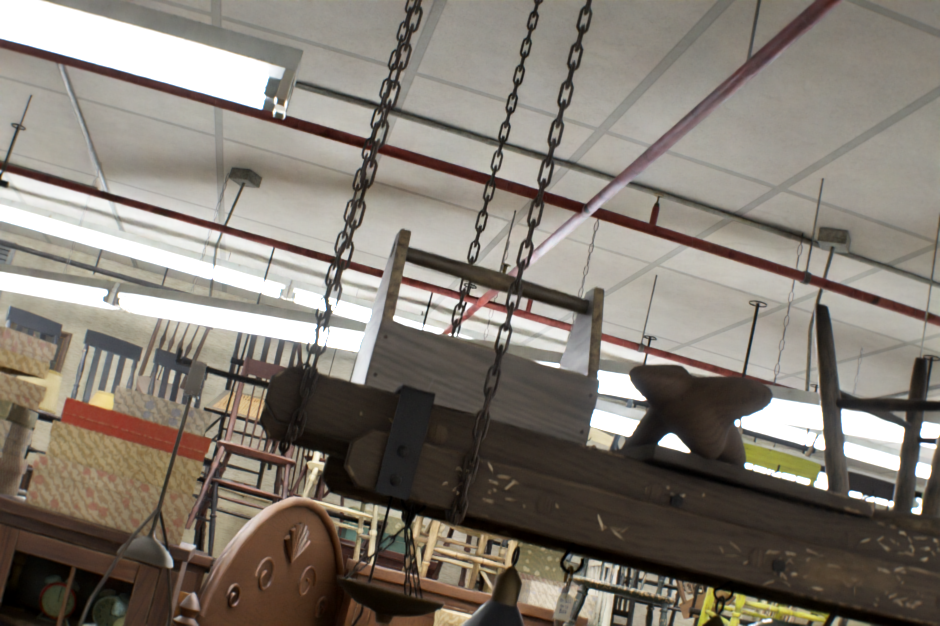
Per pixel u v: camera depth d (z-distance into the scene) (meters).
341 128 4.318
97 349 5.965
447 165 3.416
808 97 3.134
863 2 2.589
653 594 4.643
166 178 5.577
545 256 5.303
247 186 5.186
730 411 1.497
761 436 6.293
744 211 4.115
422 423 1.427
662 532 1.464
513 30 3.207
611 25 3.035
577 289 5.721
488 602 1.492
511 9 3.088
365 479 1.410
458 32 3.303
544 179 1.483
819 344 1.833
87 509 2.928
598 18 3.016
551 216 4.724
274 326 4.841
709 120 3.454
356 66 3.718
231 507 6.758
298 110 4.239
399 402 1.427
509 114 1.987
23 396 2.987
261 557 4.738
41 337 5.962
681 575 1.860
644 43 3.086
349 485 1.791
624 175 3.092
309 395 1.436
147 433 3.004
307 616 5.230
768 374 6.463
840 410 1.804
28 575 3.189
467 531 5.723
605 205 4.432
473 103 3.786
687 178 3.952
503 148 4.054
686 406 1.520
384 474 1.409
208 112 4.493
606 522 1.453
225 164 5.119
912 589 1.513
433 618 5.133
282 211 5.656
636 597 4.656
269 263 6.252
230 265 6.682
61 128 5.169
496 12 3.126
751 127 3.422
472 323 7.083
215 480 5.598
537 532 1.439
